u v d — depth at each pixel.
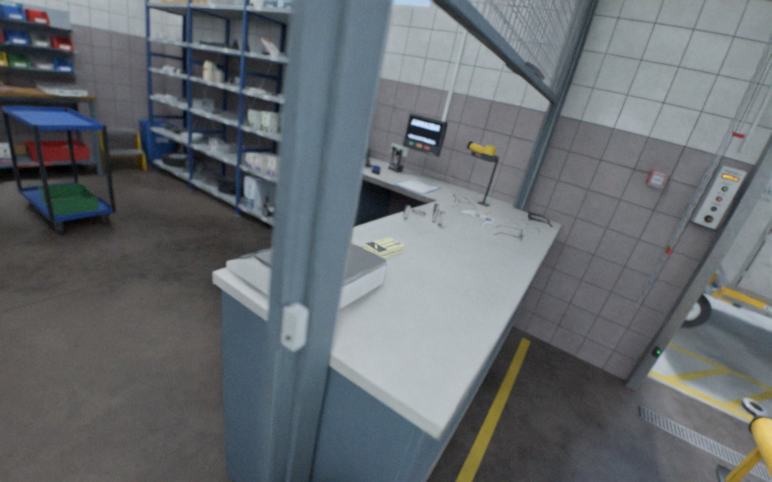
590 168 2.122
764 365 2.864
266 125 3.018
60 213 2.493
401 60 2.621
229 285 0.872
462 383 0.716
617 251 2.152
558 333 2.489
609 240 2.162
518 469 1.533
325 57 0.413
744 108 1.538
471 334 0.886
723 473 1.666
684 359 2.705
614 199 2.091
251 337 0.896
